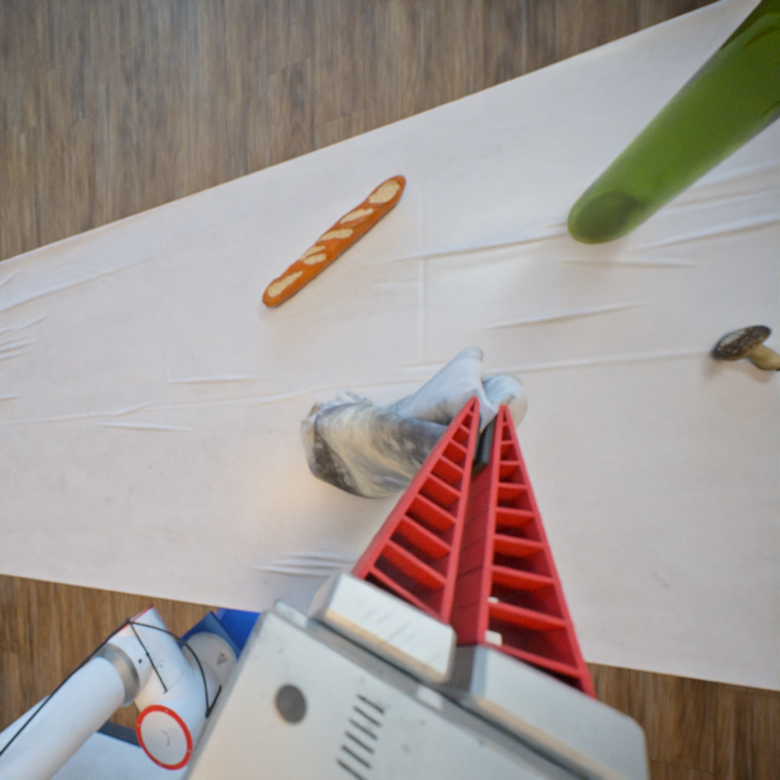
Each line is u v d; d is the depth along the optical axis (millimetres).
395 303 443
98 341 629
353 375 465
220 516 548
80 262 638
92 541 651
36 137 1670
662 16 857
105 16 1491
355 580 71
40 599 1776
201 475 558
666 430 353
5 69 1733
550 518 391
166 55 1386
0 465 743
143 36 1423
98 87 1519
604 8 896
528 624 72
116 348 614
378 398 454
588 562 380
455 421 107
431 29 1042
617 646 373
